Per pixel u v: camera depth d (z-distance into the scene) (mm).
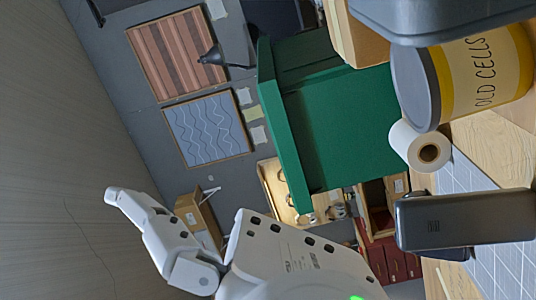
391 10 120
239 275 141
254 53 2724
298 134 1294
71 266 1951
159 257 158
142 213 189
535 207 321
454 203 325
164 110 2838
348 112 1261
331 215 3401
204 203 3267
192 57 2662
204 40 2610
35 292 1681
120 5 2517
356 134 1300
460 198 326
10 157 1749
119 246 2436
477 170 423
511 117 332
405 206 329
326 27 1816
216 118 2886
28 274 1670
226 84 2821
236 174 3204
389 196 3031
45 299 1726
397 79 361
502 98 298
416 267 3180
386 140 1313
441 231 329
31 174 1850
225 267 161
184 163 3059
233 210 3382
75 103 2385
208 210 3325
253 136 3038
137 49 2631
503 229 325
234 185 3256
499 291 454
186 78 2732
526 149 322
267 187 3238
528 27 278
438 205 326
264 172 3165
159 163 3132
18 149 1811
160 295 2793
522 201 320
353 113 1263
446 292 708
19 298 1591
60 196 2013
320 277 118
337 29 498
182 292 3180
